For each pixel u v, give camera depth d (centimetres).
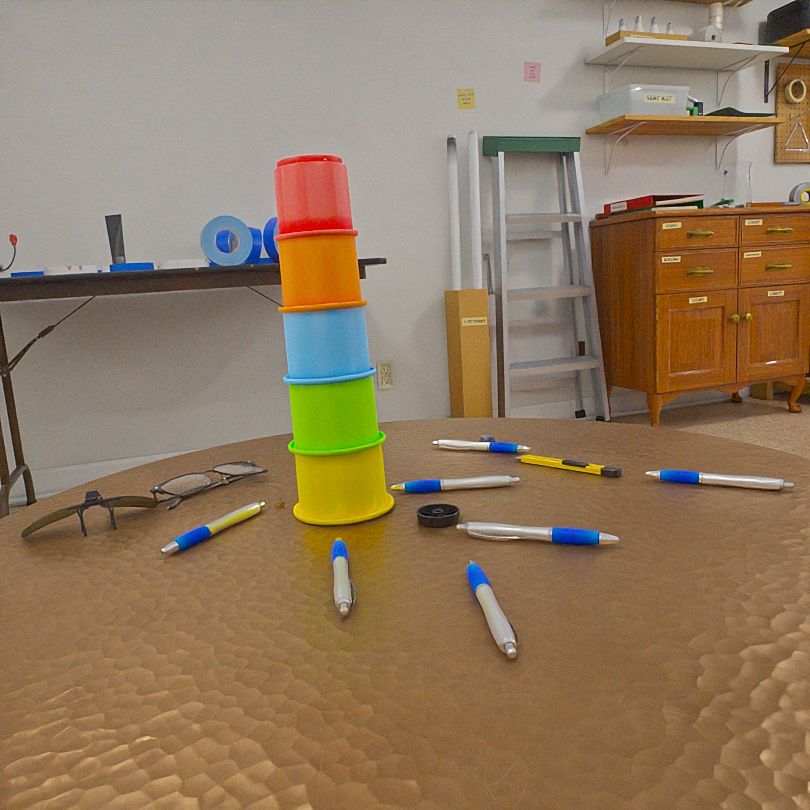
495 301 280.1
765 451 83.8
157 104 240.0
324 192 63.8
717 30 290.0
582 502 69.5
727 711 35.8
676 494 70.2
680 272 270.5
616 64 295.6
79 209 236.5
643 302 275.6
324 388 65.6
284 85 253.1
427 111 272.3
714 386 286.0
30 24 224.4
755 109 324.6
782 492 68.8
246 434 266.1
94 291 187.2
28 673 43.8
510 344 298.7
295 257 64.6
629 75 299.9
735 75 318.2
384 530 65.1
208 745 35.7
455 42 272.2
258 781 32.9
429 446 96.9
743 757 32.5
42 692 41.5
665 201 272.1
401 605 49.8
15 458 218.7
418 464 87.8
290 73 253.2
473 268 274.5
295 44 252.4
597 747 33.7
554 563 55.4
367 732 36.0
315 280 64.4
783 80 324.8
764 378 292.3
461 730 35.6
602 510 66.9
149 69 237.7
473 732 35.4
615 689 38.3
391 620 47.7
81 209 236.7
